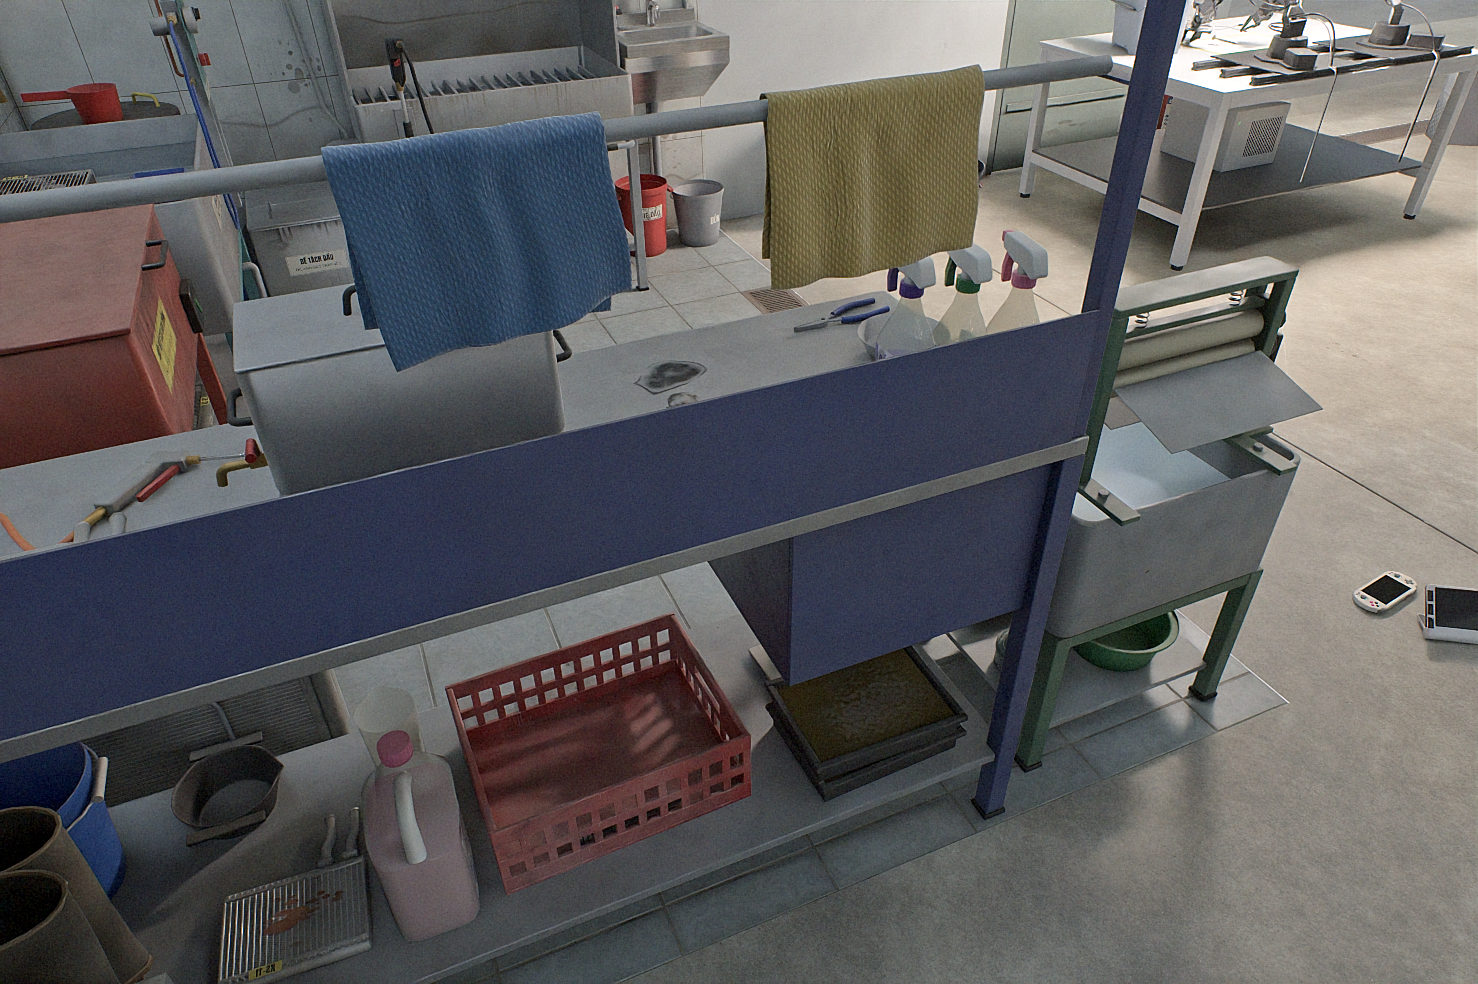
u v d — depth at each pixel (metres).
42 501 1.283
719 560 1.606
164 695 0.997
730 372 1.539
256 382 0.978
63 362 1.629
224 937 1.469
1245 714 2.055
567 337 3.584
